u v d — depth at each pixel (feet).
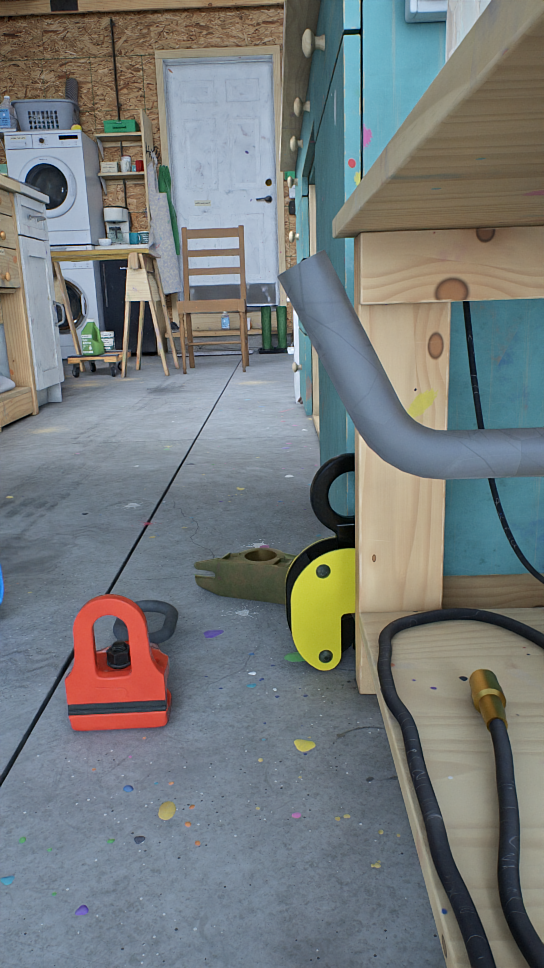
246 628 3.148
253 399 10.465
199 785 2.135
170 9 19.201
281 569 3.339
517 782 1.604
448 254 2.136
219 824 1.972
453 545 2.880
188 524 4.658
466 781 1.614
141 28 19.322
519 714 1.862
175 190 20.714
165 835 1.939
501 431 0.367
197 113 20.188
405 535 2.429
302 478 5.749
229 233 15.162
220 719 2.468
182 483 5.725
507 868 1.316
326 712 2.488
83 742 2.366
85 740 2.376
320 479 2.622
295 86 4.771
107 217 19.432
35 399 9.664
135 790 2.123
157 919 1.675
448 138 0.892
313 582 2.663
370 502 2.400
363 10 2.397
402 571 2.463
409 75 2.445
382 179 1.243
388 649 2.154
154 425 8.519
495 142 0.926
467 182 1.251
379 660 2.095
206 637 3.074
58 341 10.710
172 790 2.117
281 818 1.987
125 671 2.403
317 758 2.240
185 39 19.382
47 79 19.657
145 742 2.354
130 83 19.668
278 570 3.346
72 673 2.357
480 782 1.609
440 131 0.852
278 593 3.377
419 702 1.933
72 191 18.201
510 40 0.569
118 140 19.885
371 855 1.844
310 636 2.717
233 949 1.590
